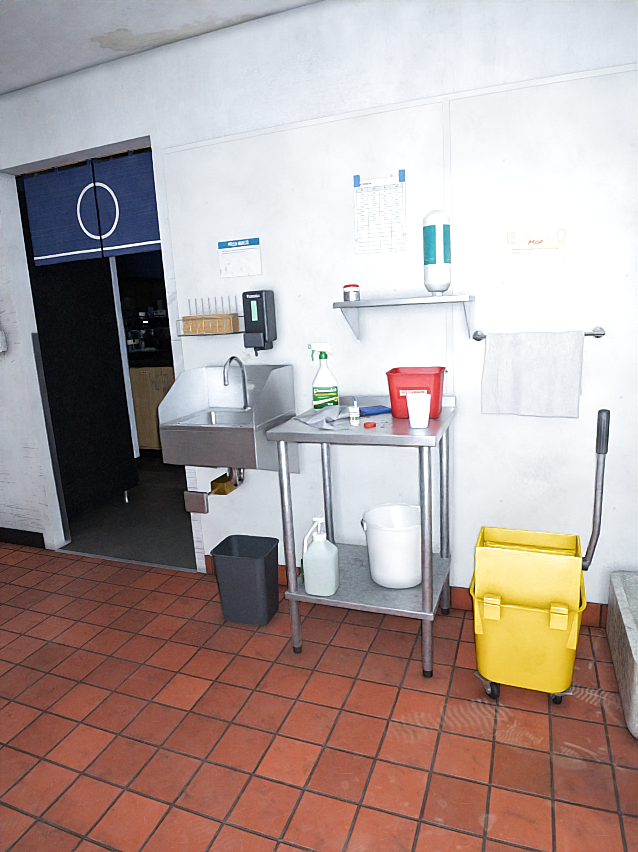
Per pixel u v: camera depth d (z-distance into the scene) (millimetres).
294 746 1593
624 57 1667
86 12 1916
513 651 1648
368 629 2169
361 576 2075
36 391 2951
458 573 2240
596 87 1709
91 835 1328
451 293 2012
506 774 1447
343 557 2244
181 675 1945
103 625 2295
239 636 2169
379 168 2007
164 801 1422
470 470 2130
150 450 5066
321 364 2118
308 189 2120
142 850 1284
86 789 1468
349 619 2247
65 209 2760
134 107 2316
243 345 2370
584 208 1798
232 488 2413
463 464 2135
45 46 2133
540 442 2013
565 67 1731
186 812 1387
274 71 2070
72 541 3211
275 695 1817
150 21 2013
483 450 2095
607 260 1807
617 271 1803
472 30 1802
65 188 2733
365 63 1947
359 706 1744
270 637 2152
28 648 2148
